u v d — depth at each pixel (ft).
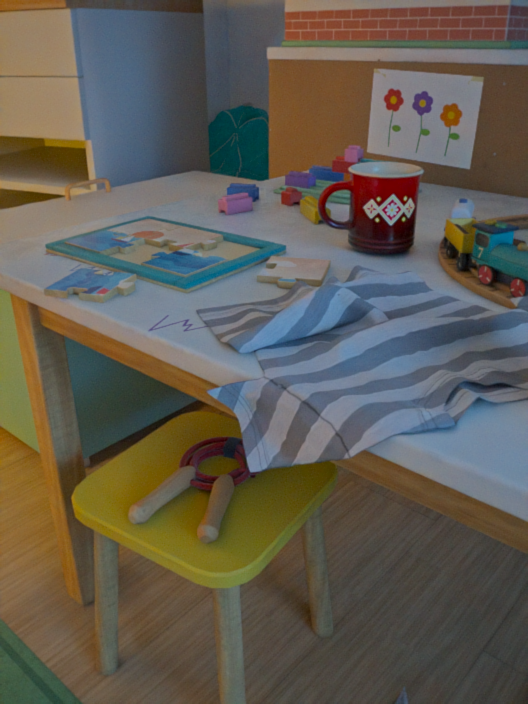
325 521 4.003
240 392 1.691
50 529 3.954
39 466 4.538
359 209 2.499
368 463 1.731
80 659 3.117
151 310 2.071
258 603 3.426
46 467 3.085
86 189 5.894
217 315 2.010
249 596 3.469
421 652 3.138
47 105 5.605
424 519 4.009
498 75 3.393
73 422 3.003
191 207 3.309
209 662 3.100
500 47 3.418
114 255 2.550
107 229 2.818
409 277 2.204
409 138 3.848
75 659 3.117
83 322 2.138
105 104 5.725
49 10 5.219
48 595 3.481
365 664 3.082
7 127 5.902
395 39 3.786
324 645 3.182
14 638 3.217
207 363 1.770
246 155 10.810
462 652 3.134
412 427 1.420
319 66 4.088
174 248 2.583
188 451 2.814
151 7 6.028
